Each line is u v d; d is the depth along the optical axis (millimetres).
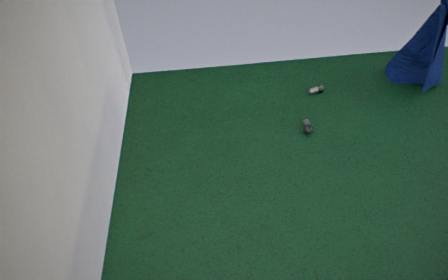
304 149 847
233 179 792
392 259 655
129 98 1000
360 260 656
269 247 678
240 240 690
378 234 690
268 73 1061
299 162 820
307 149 847
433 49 921
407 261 652
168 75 1070
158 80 1054
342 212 726
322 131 886
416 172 790
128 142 882
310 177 789
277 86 1017
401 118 910
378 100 960
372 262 653
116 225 722
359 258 659
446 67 1053
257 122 916
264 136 881
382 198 746
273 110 946
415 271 639
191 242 690
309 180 784
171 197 764
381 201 741
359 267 647
